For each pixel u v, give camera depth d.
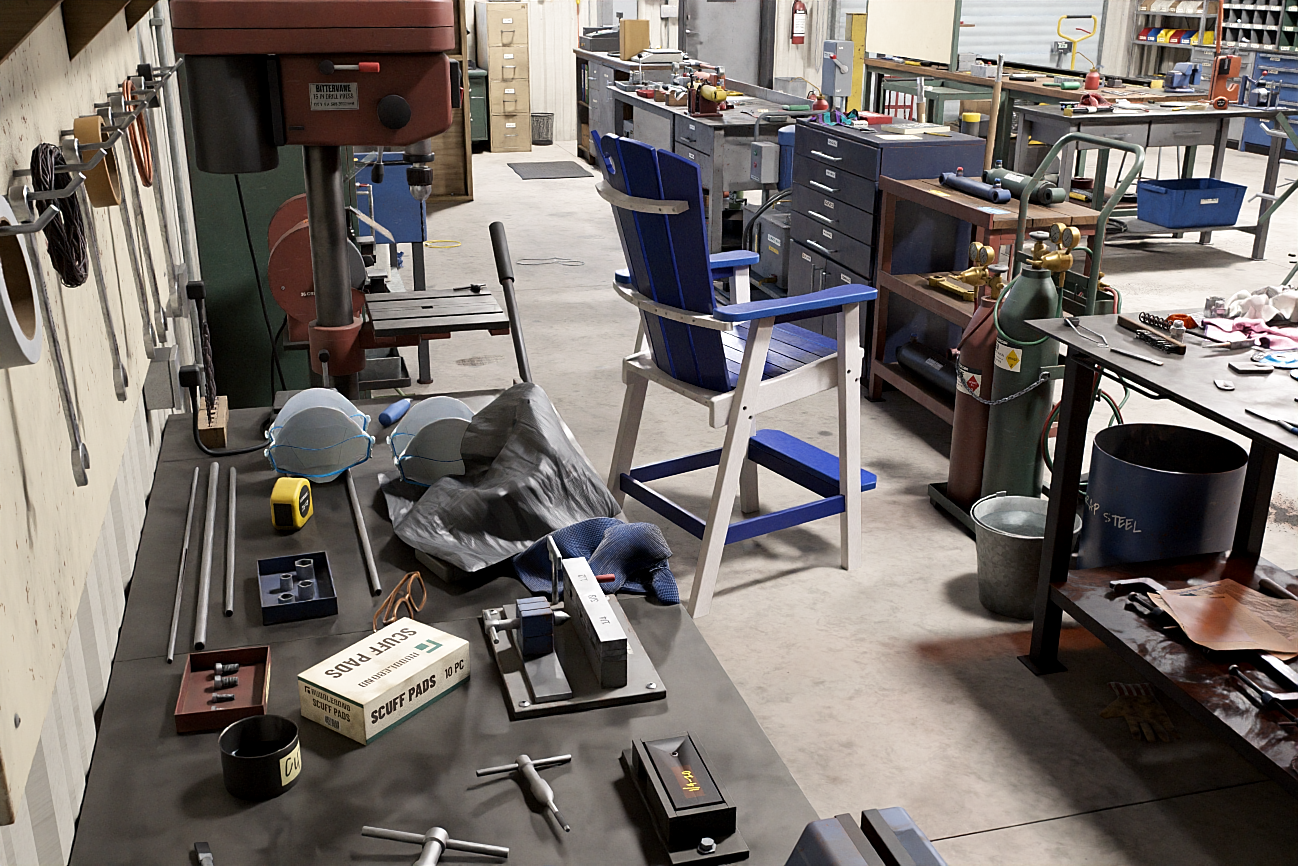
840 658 3.278
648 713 1.392
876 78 11.258
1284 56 11.547
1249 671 2.754
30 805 1.103
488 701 1.413
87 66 1.502
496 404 1.904
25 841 1.017
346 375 2.677
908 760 2.860
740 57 13.137
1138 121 7.195
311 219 2.566
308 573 1.682
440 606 1.621
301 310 2.965
